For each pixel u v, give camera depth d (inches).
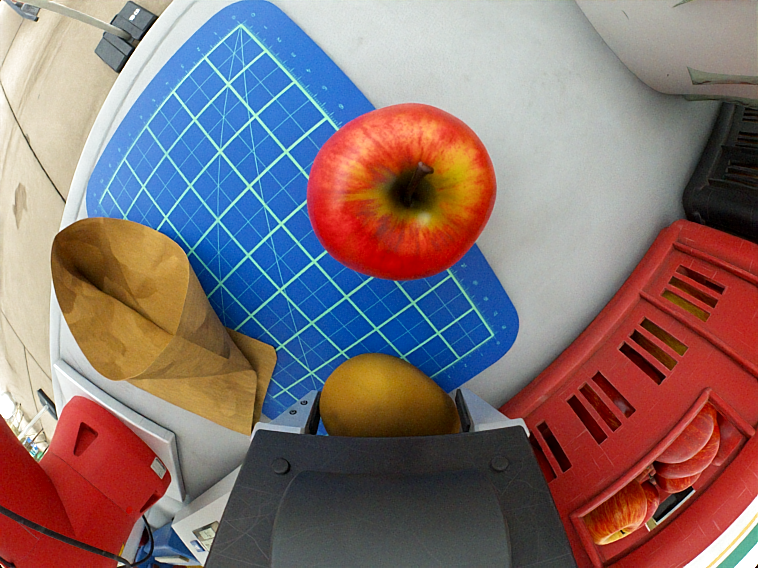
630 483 6.05
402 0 3.97
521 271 6.07
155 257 5.25
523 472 2.70
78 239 4.56
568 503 3.85
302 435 3.51
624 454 3.63
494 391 7.28
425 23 4.19
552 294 6.32
